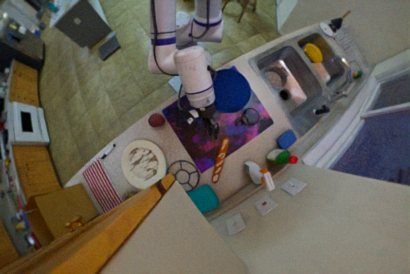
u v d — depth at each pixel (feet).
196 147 2.492
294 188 1.550
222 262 0.663
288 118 2.512
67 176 5.414
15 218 1.839
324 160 1.865
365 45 2.316
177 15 2.229
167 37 1.488
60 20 3.025
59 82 5.716
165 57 1.654
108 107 5.595
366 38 2.123
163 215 0.549
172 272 0.328
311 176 1.522
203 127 2.510
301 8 3.699
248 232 1.375
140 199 0.491
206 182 2.469
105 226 0.287
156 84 5.635
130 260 0.248
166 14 1.284
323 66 3.225
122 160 2.405
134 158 2.454
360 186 0.779
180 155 2.496
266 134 2.511
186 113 1.763
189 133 2.505
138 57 5.716
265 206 1.619
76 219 0.713
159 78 5.649
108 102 5.608
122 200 2.421
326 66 3.137
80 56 5.785
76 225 1.682
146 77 5.656
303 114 2.517
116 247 0.247
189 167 2.484
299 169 1.877
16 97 3.404
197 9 1.853
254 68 2.566
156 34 1.411
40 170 4.174
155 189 0.648
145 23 5.836
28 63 4.423
